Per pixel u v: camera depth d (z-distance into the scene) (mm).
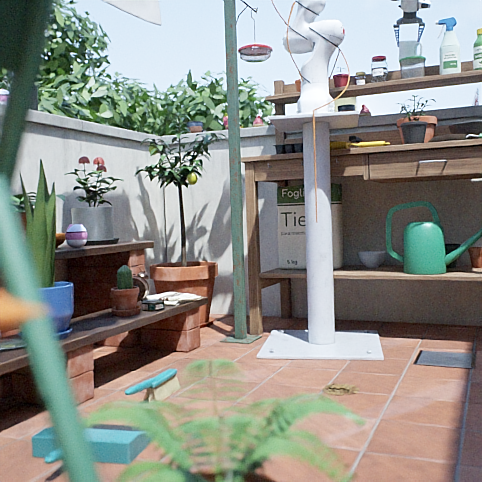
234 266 2435
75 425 397
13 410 1640
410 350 2178
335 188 2572
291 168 2440
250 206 2520
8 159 444
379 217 2744
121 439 1386
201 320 2763
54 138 2445
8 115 436
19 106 435
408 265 2316
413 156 2236
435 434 1364
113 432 1432
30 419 1559
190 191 3151
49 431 1375
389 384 1768
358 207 2782
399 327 2609
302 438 678
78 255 2041
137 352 2292
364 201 2769
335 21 2188
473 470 1173
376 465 1212
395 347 2233
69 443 391
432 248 2266
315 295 2264
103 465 1254
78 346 1650
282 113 2865
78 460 390
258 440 784
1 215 415
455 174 2179
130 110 4610
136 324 1918
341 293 2837
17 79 430
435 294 2658
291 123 2259
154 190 3161
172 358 2181
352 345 2239
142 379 1910
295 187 2615
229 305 3089
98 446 1268
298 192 2611
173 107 4627
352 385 1754
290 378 1866
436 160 2165
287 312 2907
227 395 1711
